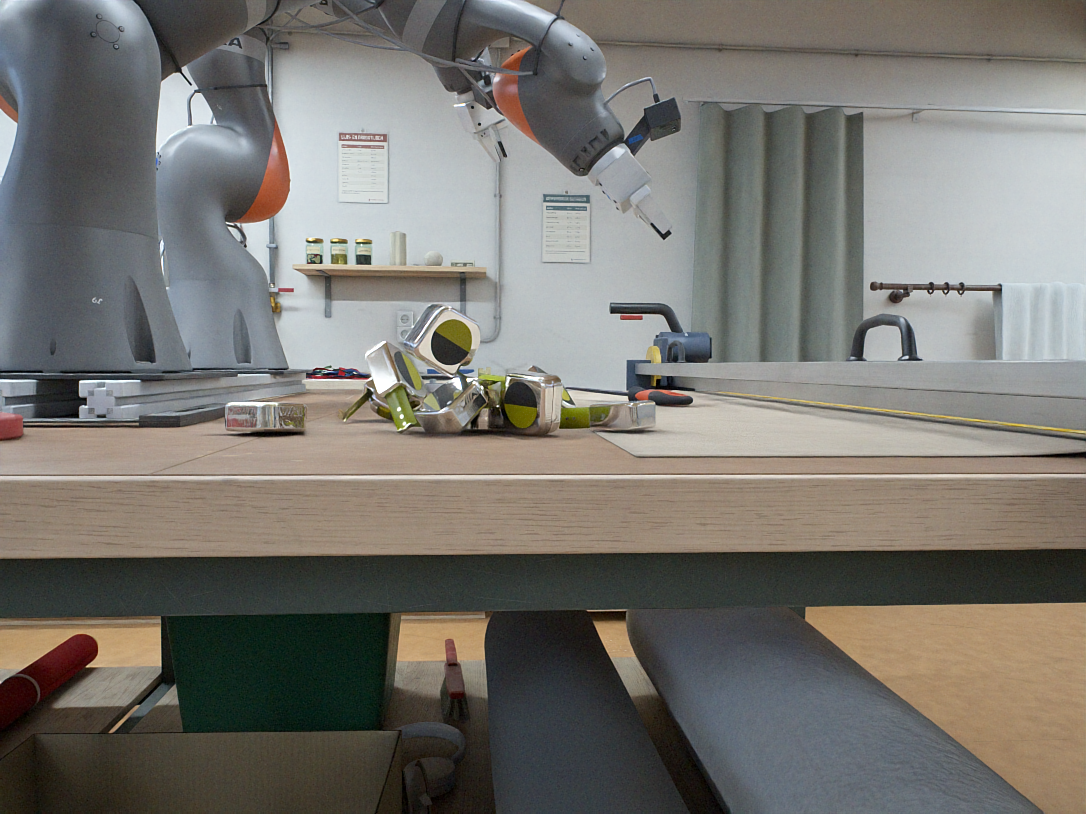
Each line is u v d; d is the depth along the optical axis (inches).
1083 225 152.26
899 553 21.95
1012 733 87.01
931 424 31.72
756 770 40.16
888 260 149.80
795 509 17.93
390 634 60.16
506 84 47.07
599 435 27.58
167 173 56.82
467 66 45.39
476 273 137.50
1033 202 151.32
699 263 141.77
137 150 36.57
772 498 17.88
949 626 123.00
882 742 36.17
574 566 21.31
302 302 142.33
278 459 20.14
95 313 35.28
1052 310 146.99
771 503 17.88
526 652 54.77
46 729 61.57
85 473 17.33
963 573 22.12
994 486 18.25
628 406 28.01
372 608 20.97
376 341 143.60
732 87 146.12
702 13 145.08
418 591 21.04
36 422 29.31
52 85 34.05
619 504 17.63
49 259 34.93
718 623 54.62
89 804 41.50
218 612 20.68
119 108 35.40
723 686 47.67
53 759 41.32
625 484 17.62
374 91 141.51
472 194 143.61
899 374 29.71
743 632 51.77
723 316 145.48
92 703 66.33
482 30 45.05
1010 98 150.03
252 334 58.86
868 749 35.92
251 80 58.60
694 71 145.47
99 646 111.34
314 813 42.03
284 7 44.82
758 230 142.30
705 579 21.59
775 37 146.26
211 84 58.12
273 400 52.25
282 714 58.84
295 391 65.10
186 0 39.90
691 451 22.43
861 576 21.91
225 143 58.01
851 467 19.47
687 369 60.00
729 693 46.61
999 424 34.38
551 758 39.74
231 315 58.14
